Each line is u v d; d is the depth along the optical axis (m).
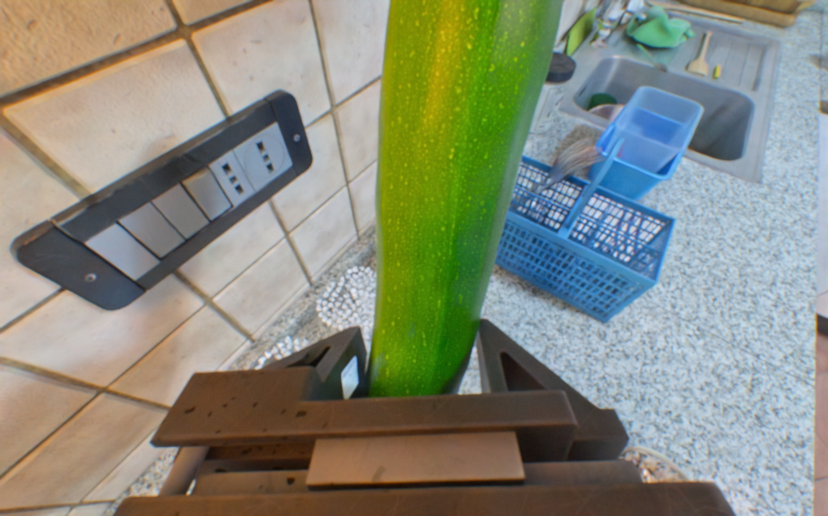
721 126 0.896
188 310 0.312
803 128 0.770
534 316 0.490
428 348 0.102
